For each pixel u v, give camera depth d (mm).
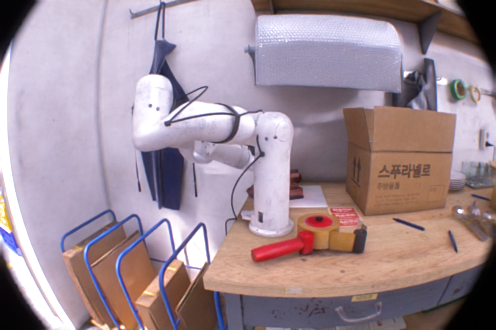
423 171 606
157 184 1087
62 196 966
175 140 466
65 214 975
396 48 615
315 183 1047
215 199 1202
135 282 1092
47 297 788
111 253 990
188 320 832
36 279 752
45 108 833
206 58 1078
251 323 476
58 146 947
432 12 635
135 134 462
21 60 609
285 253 474
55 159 926
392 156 618
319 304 432
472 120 838
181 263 1138
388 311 406
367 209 659
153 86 469
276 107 1063
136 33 1118
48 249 805
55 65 850
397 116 584
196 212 1238
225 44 1048
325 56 688
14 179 645
